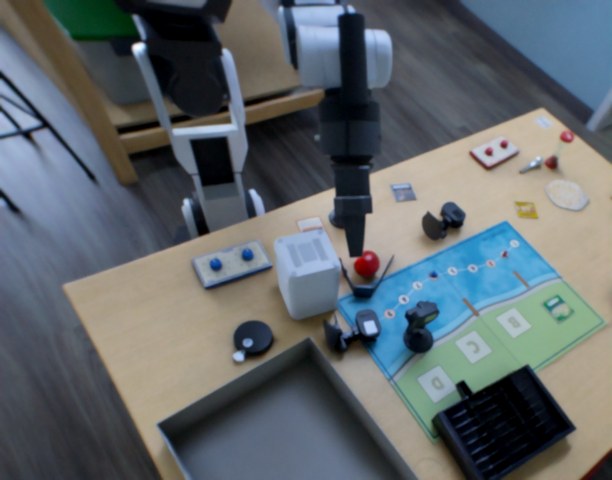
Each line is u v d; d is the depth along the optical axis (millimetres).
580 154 1447
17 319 1615
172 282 945
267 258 1001
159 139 1944
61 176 1964
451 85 2888
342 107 584
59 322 1631
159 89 944
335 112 588
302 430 830
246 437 806
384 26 3108
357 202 606
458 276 1091
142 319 891
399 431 864
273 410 840
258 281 984
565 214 1283
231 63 971
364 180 614
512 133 1443
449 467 845
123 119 1888
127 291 917
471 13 3226
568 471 884
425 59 2991
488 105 2845
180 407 816
